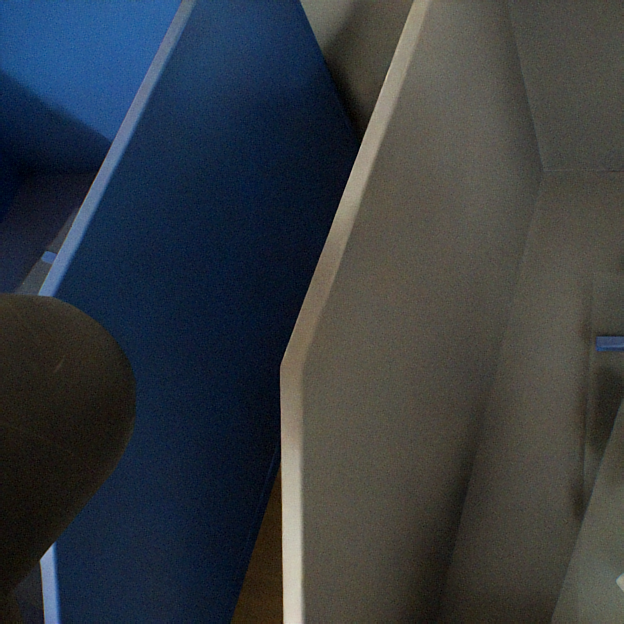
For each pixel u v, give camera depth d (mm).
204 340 158
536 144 192
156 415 146
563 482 161
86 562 132
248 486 174
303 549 107
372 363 121
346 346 113
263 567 175
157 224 144
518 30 170
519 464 165
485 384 171
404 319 131
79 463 73
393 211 124
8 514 68
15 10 205
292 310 187
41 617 180
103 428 75
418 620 146
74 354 74
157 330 145
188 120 150
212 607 164
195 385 156
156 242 144
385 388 126
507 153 173
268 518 180
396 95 123
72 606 130
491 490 164
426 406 142
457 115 145
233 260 165
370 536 125
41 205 252
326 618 114
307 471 106
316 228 196
